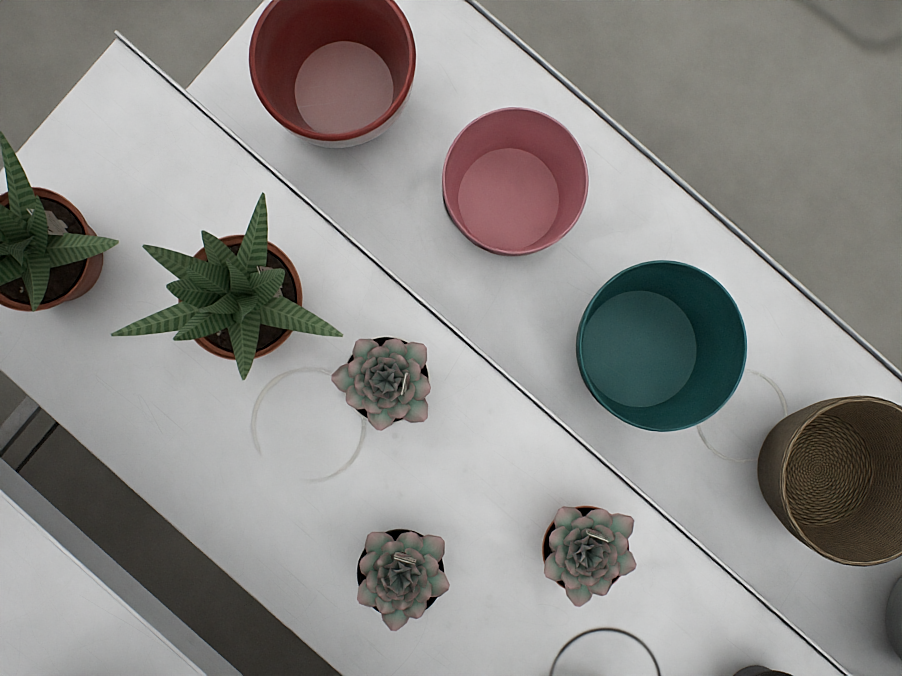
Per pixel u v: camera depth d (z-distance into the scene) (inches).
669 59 71.39
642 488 54.02
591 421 54.13
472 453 43.87
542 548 41.21
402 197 54.50
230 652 70.05
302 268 44.11
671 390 54.05
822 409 47.97
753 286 54.36
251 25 54.79
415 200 54.49
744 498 54.00
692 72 71.36
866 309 70.84
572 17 71.48
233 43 54.76
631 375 54.07
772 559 53.90
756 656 43.60
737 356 49.17
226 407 43.92
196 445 43.87
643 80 71.34
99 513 70.35
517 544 43.74
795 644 43.61
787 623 43.37
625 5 71.51
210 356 43.99
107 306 44.06
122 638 33.46
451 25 54.80
